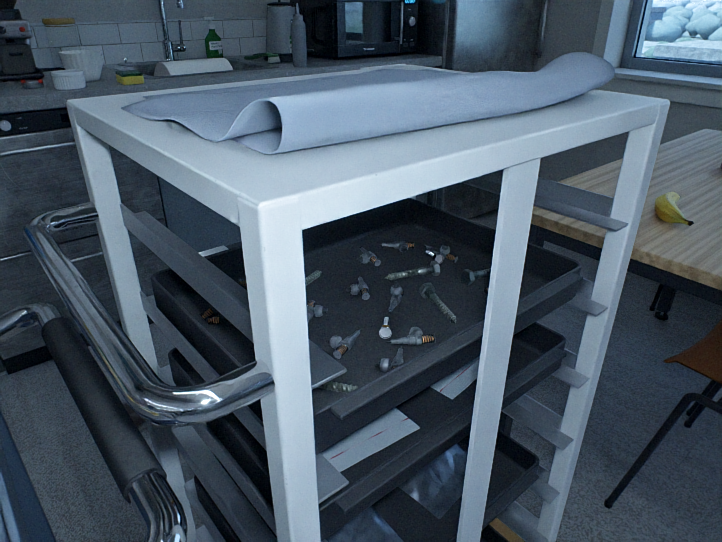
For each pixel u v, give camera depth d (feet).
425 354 1.497
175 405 0.912
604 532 4.163
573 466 2.440
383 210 2.570
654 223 3.519
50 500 4.400
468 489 1.798
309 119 0.997
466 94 1.278
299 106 0.977
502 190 1.310
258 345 1.001
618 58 8.601
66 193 5.360
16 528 0.973
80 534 4.124
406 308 1.958
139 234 1.704
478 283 2.130
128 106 1.502
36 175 5.128
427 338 1.739
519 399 2.510
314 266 2.256
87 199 5.512
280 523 1.230
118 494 4.460
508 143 1.205
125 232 1.838
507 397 1.853
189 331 1.699
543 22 8.710
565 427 2.343
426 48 8.237
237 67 7.265
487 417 1.691
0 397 5.522
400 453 1.614
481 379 1.575
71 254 5.610
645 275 3.345
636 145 1.747
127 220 1.769
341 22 7.166
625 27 8.399
